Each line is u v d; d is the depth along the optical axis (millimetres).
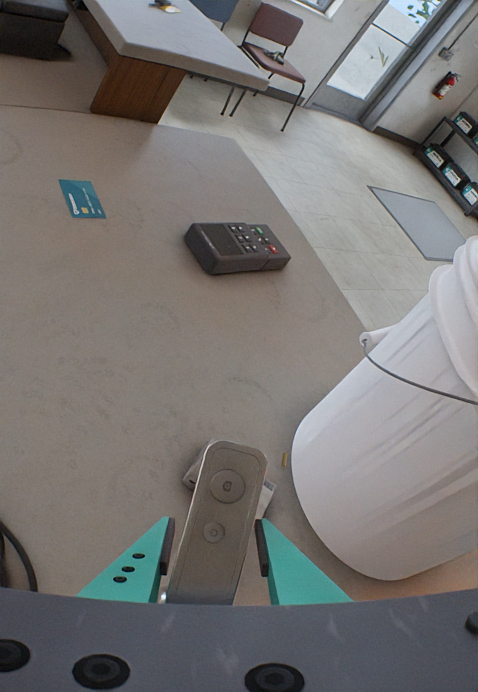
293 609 83
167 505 531
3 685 57
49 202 705
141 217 786
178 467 565
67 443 514
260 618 80
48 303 604
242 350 724
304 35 3772
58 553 443
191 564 144
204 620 79
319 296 900
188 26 1022
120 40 810
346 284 2887
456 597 83
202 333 704
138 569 135
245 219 930
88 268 669
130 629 75
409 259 3577
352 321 908
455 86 5015
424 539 516
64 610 79
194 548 146
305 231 3013
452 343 450
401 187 4512
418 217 4232
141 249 743
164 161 918
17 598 80
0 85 824
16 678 60
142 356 630
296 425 691
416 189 4739
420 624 76
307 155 3783
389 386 518
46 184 725
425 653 68
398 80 4754
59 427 520
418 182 4937
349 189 3784
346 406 579
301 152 3760
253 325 766
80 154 809
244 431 641
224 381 674
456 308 457
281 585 128
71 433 523
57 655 66
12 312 570
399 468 499
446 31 4209
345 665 67
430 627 75
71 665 65
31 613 76
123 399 581
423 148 5838
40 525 450
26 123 790
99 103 891
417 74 4653
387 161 4804
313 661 68
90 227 717
